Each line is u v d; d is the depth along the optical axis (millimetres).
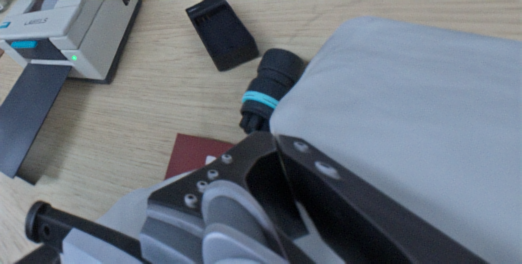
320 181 106
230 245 64
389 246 92
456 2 258
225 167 110
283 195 117
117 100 364
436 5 259
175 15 418
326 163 114
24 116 367
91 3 379
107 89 388
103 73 379
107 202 273
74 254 87
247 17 340
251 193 103
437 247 93
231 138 251
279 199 115
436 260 89
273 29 307
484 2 254
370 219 94
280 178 118
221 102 283
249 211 75
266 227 73
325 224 112
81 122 372
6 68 602
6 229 316
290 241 80
